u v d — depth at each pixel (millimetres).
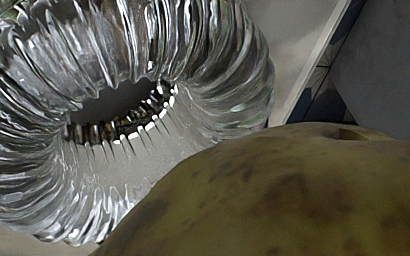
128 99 313
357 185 101
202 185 111
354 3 1409
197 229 104
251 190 104
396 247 97
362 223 98
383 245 97
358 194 100
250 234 100
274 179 104
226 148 116
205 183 111
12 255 345
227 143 118
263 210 101
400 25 1338
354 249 97
